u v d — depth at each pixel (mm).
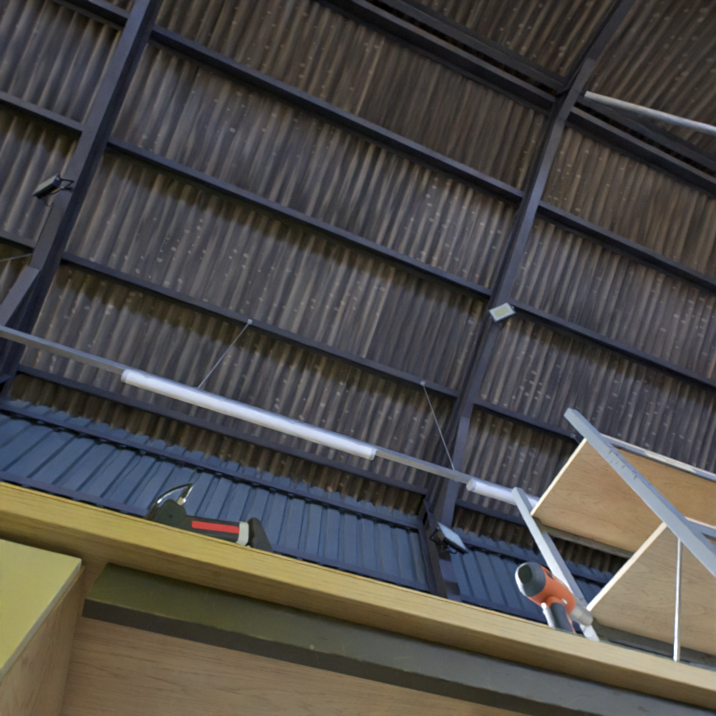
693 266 5407
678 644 873
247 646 407
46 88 4091
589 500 1399
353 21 4639
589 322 5161
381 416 4659
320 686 502
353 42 4646
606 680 506
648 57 4664
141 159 4202
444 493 4268
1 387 3830
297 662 418
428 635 466
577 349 5097
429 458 4755
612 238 4998
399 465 4717
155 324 4267
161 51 4272
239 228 4436
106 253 4206
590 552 5104
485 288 4702
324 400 4541
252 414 2728
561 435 5029
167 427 4292
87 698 505
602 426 5185
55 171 4121
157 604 393
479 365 4461
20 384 4052
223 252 4371
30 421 3847
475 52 4852
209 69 4343
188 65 4319
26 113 4028
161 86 4286
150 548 406
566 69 4816
